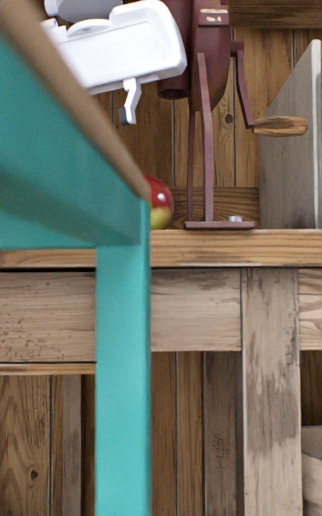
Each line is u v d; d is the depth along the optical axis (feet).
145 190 1.204
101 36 1.844
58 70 0.516
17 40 0.415
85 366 1.794
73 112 0.588
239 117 3.773
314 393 3.683
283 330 1.798
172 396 3.662
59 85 0.519
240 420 1.846
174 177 3.762
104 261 1.185
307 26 3.564
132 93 1.846
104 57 1.837
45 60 0.475
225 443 3.217
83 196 0.636
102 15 1.963
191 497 3.629
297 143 2.530
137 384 1.164
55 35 1.876
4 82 0.393
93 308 1.802
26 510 3.602
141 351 1.167
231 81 3.785
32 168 0.454
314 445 2.686
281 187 2.854
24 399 3.640
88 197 0.662
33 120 0.457
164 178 3.739
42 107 0.483
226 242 1.681
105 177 0.771
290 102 2.657
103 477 1.161
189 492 3.630
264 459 1.774
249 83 3.787
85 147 0.649
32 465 3.618
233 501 3.200
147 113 3.761
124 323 1.173
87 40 1.858
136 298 1.174
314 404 3.679
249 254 1.681
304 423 3.670
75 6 1.863
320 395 3.683
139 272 1.176
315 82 2.283
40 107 0.477
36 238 1.209
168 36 1.765
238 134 3.766
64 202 0.562
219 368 3.240
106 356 1.174
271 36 3.809
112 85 1.936
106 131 0.754
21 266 1.666
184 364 3.675
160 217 1.880
